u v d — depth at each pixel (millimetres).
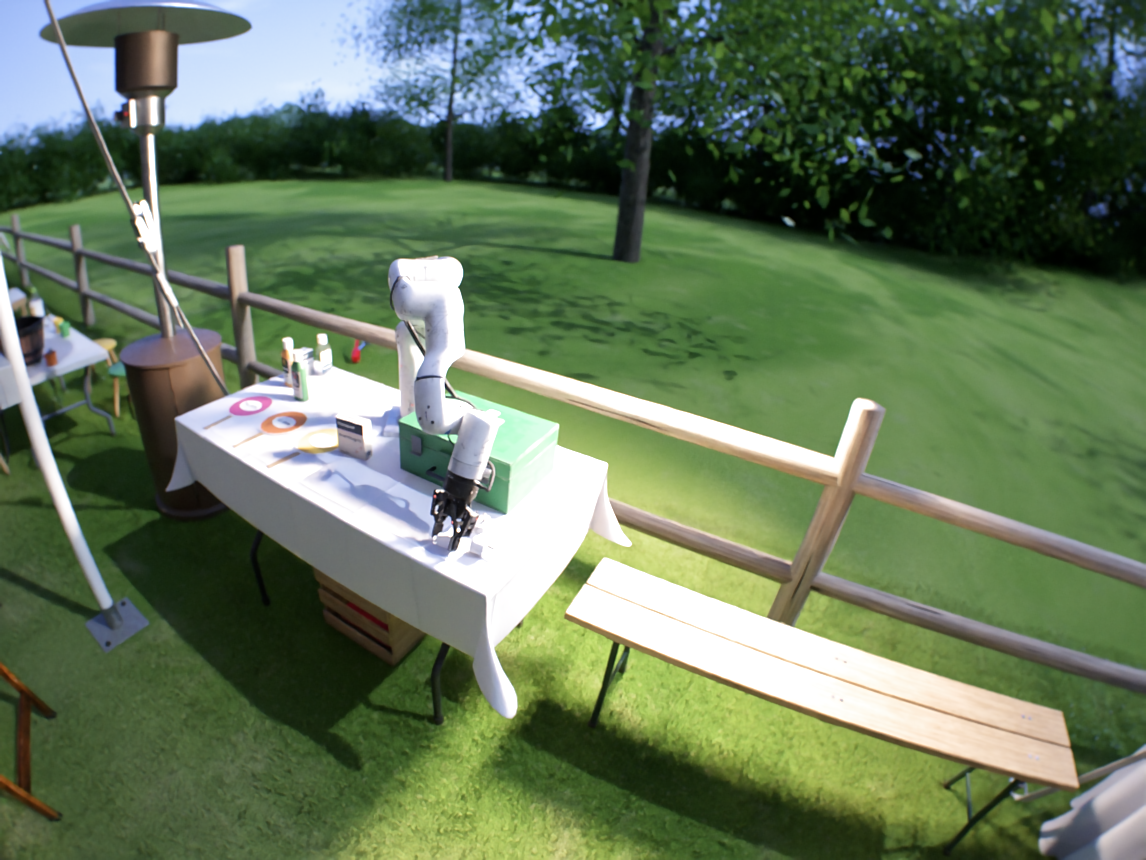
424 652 1743
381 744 1410
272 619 1762
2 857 760
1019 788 1177
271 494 1338
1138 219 16992
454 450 1121
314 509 1249
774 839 1210
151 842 977
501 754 1434
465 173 28733
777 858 1158
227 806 1134
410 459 1387
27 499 2012
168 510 2130
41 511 1988
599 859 1155
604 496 1599
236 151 23121
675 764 1438
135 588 1745
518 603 1238
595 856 1173
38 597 1569
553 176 27015
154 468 2048
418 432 1335
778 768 1420
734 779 1390
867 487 1535
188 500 2118
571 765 1421
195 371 1953
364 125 22551
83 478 2268
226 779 1204
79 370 3343
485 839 1194
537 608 1991
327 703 1503
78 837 900
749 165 22179
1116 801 850
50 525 1925
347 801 1231
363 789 1272
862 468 1535
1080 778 918
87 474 2303
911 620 1588
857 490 1547
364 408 1705
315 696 1517
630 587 1512
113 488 2230
